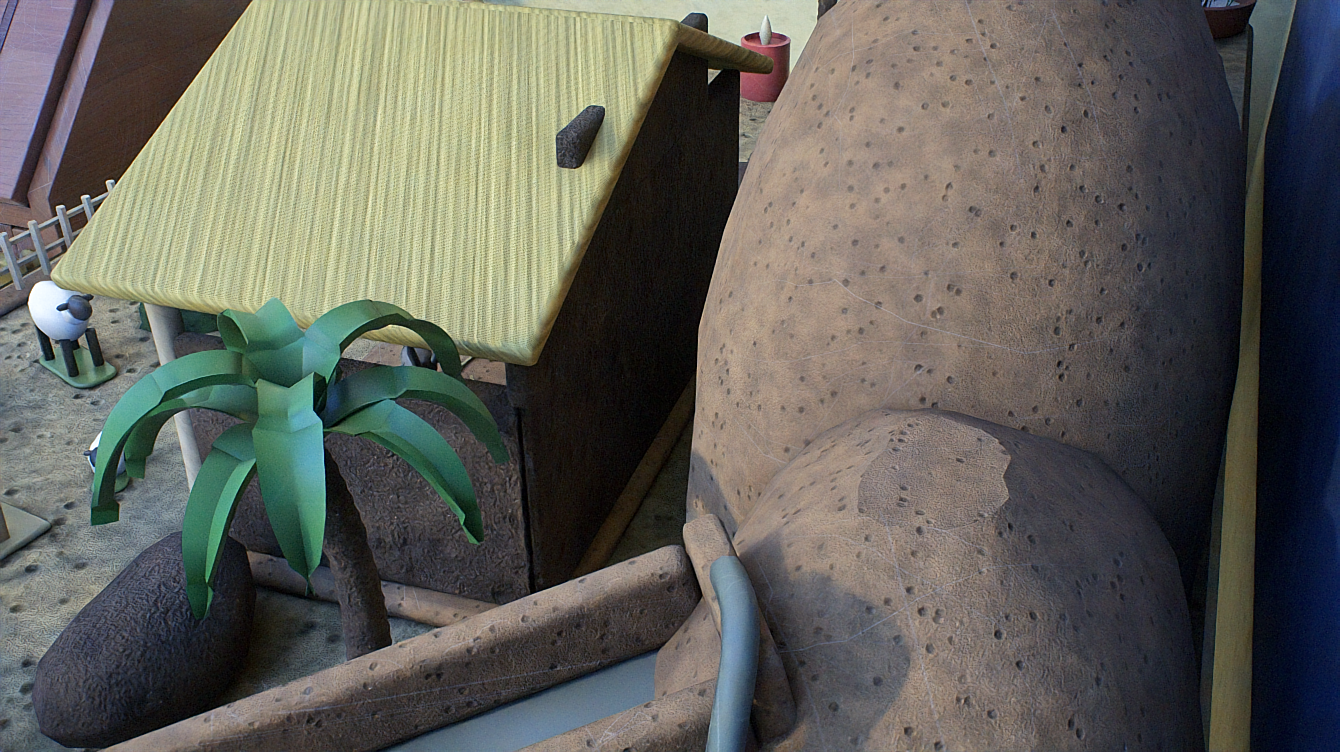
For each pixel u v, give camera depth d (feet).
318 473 1.108
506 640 1.004
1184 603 1.156
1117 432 1.194
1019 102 1.175
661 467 2.013
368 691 0.998
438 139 1.625
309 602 1.778
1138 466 1.211
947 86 1.198
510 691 1.030
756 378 1.265
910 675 0.925
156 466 2.052
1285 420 1.766
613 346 1.778
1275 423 1.868
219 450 1.168
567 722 1.013
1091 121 1.185
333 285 1.496
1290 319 1.928
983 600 0.948
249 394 1.264
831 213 1.209
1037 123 1.167
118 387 2.253
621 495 1.922
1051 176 1.164
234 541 1.699
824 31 1.323
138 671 1.506
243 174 1.632
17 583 1.817
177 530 1.915
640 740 0.884
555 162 1.574
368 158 1.620
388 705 1.009
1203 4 2.919
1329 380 1.459
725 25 3.848
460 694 1.020
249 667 1.674
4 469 2.049
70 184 3.225
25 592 1.801
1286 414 1.768
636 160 1.750
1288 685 1.344
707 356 1.343
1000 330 1.157
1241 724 1.713
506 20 1.753
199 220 1.591
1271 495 1.761
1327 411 1.432
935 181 1.175
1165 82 1.240
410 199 1.566
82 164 3.249
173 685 1.531
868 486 1.021
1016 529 0.989
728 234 1.406
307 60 1.755
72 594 1.797
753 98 3.425
